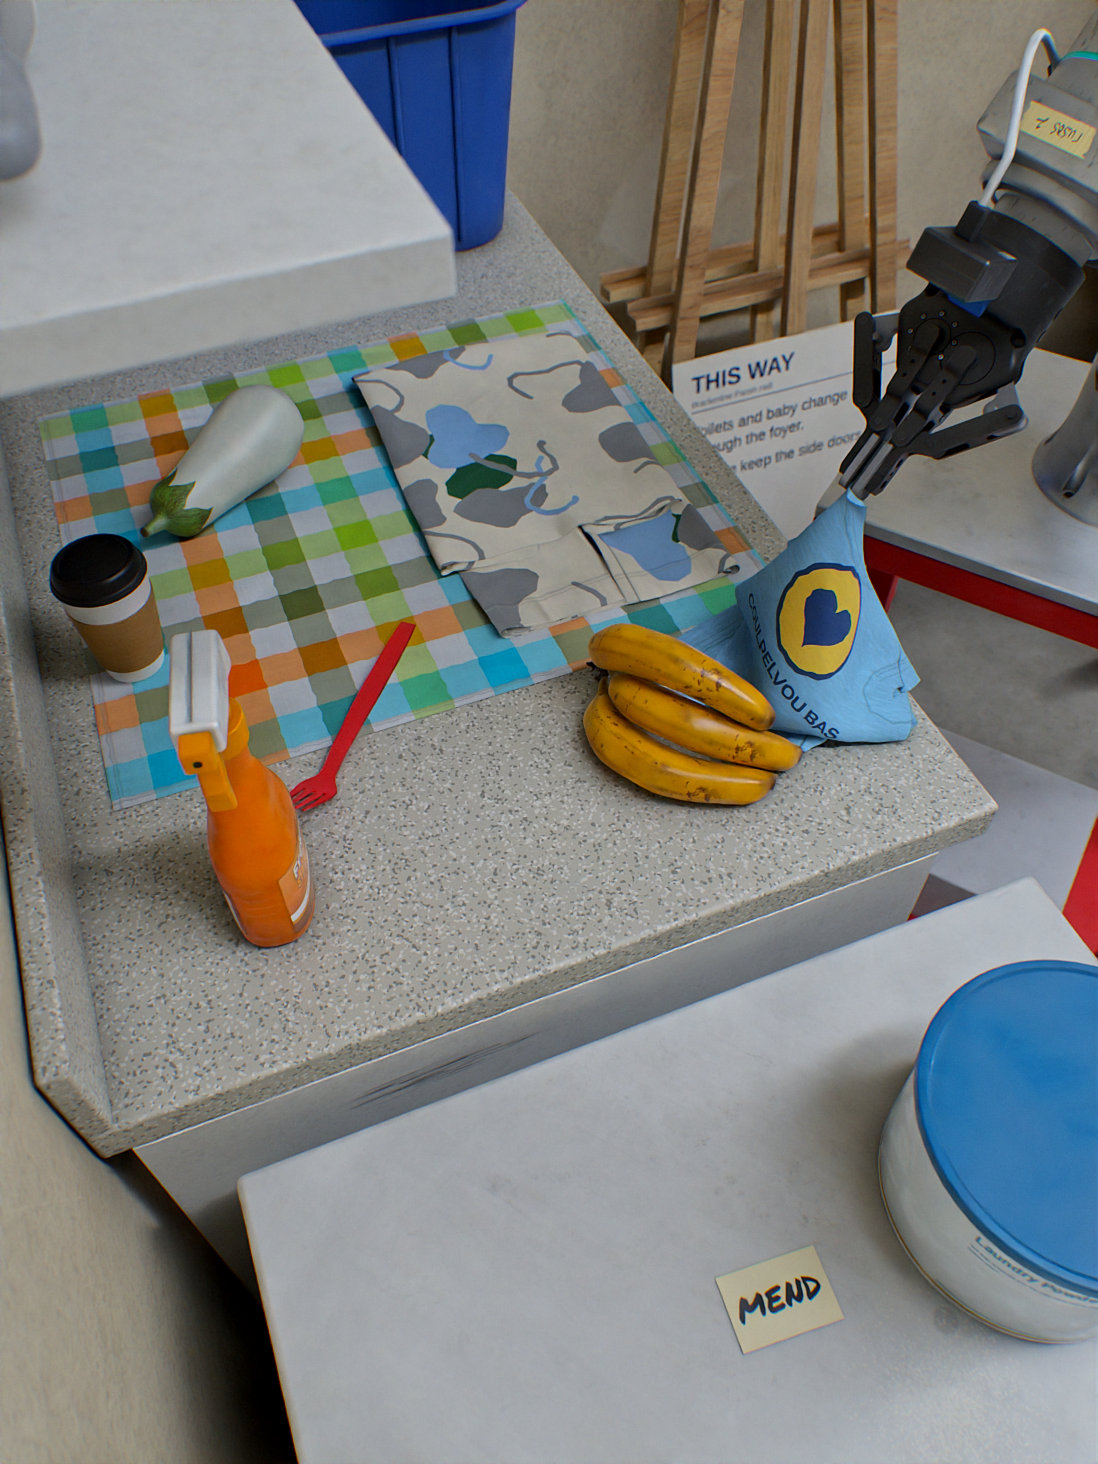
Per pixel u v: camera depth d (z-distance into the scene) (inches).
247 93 15.71
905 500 41.92
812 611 30.70
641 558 37.25
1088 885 60.48
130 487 40.13
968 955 30.60
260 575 37.25
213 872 30.25
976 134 75.28
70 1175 24.32
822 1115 27.97
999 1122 23.10
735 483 39.84
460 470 39.92
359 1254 26.13
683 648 30.10
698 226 62.56
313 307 13.38
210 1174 29.60
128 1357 24.37
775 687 31.78
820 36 57.79
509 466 39.78
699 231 62.76
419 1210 26.71
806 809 31.23
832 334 68.56
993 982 25.01
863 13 61.85
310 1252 26.17
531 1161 27.38
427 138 45.24
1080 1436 23.71
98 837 30.99
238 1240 33.61
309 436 41.79
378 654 35.00
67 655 35.20
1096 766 76.13
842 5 61.17
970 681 80.94
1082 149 24.24
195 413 42.77
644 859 30.30
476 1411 24.15
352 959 28.60
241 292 12.93
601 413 41.68
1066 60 25.54
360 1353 24.87
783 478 73.31
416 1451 23.72
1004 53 71.66
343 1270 25.92
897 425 29.11
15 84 12.98
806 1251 25.98
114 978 28.37
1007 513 41.39
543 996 29.26
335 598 36.54
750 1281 25.60
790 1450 23.63
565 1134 27.77
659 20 62.33
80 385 44.04
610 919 29.20
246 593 36.74
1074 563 39.72
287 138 14.84
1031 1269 21.55
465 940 28.88
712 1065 28.80
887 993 29.95
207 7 17.66
